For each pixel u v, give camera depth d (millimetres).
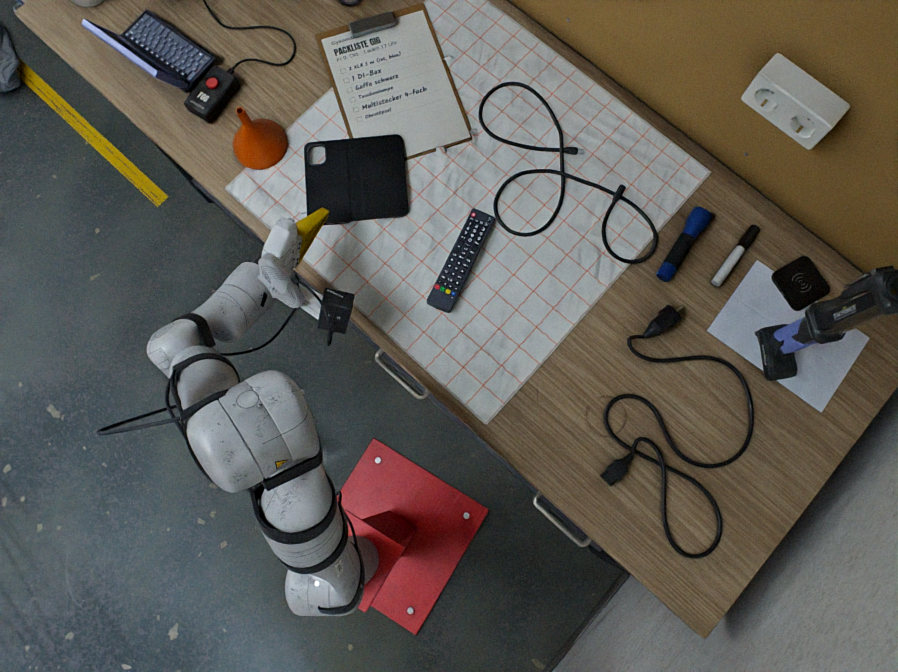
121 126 2189
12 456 1946
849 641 839
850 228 1085
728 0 912
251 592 1859
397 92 1218
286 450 586
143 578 1868
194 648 1827
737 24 932
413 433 1958
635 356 1111
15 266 2080
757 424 1085
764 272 1143
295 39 1251
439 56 1235
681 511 1054
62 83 2227
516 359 1110
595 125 1207
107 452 1948
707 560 1037
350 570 860
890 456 1099
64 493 1922
